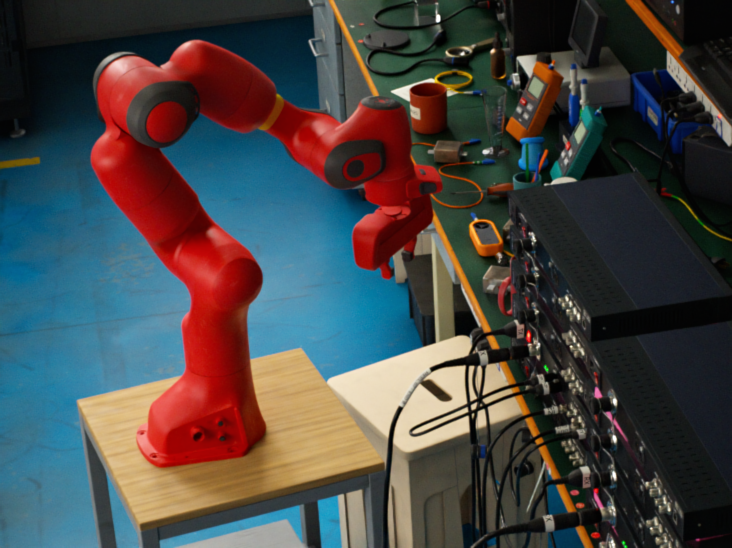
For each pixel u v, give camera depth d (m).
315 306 5.138
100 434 3.584
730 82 3.470
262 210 5.631
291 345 4.973
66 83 6.519
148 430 3.536
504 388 3.233
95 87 3.255
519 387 3.402
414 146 4.262
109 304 5.205
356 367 4.865
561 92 4.316
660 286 3.046
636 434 2.714
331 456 3.485
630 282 3.062
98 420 3.626
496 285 3.679
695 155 3.951
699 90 3.544
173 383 3.725
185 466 3.481
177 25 6.864
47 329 5.107
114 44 6.794
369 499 3.489
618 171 4.107
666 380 2.816
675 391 2.789
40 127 6.221
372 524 3.509
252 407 3.523
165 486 3.430
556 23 4.503
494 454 3.829
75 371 4.918
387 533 3.444
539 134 4.216
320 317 5.087
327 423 3.578
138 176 3.226
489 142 4.260
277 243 5.452
